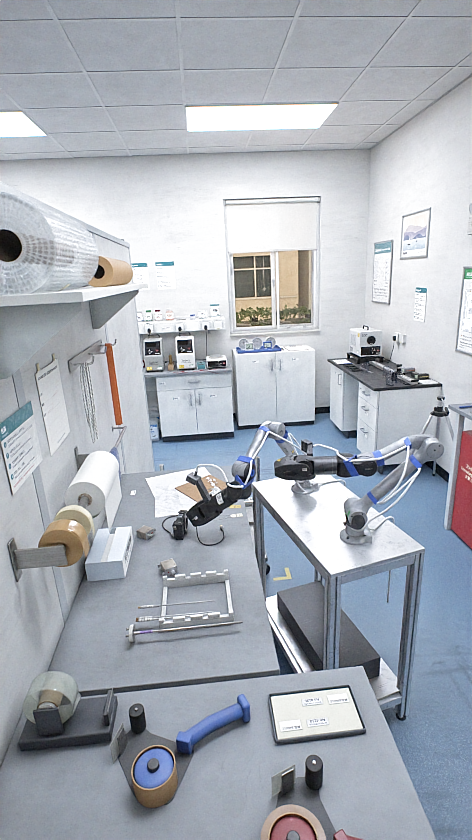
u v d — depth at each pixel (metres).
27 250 0.895
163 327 5.013
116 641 1.244
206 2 2.107
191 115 3.556
